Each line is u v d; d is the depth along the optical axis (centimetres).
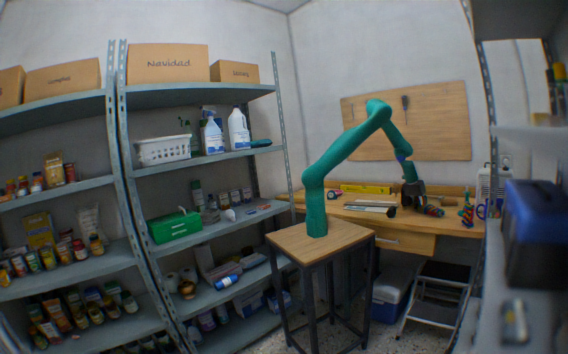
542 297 20.8
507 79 82.4
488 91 56.7
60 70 56.2
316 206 102.3
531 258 25.4
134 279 112.7
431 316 102.3
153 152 95.5
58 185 68.0
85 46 82.6
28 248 59.4
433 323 96.8
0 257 44.4
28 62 55.5
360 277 176.5
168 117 129.0
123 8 93.7
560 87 25.7
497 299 28.7
